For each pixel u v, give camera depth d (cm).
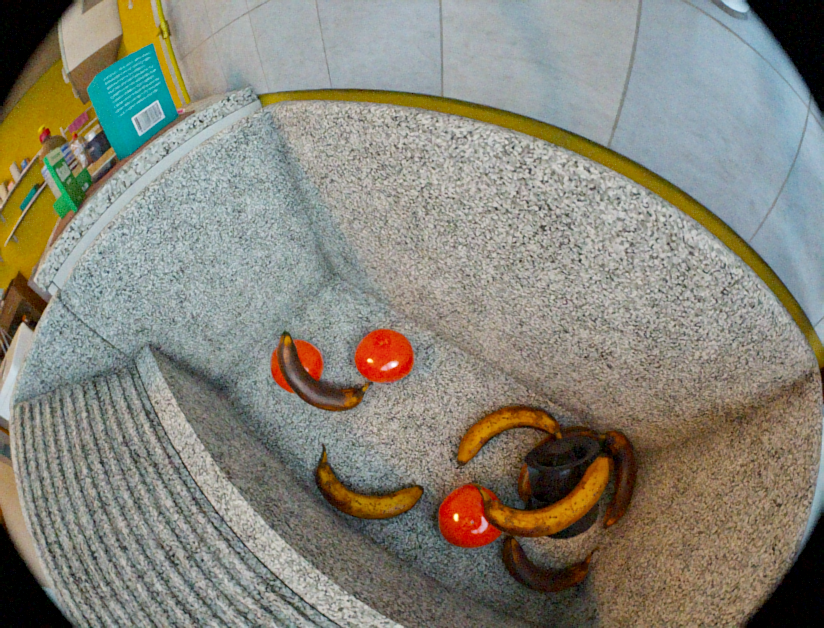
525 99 17.3
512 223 23.5
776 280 9.5
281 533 18.8
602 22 8.5
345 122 25.1
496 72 16.7
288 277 49.9
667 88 9.1
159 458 19.9
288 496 28.4
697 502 15.9
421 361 47.8
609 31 8.8
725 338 14.2
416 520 34.3
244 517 18.7
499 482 36.5
